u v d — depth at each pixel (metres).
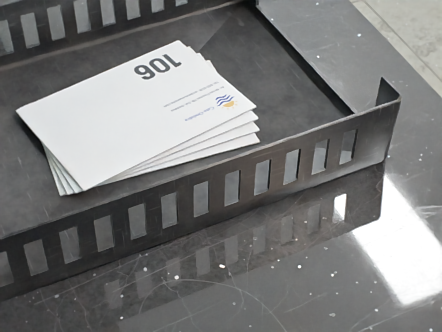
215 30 0.799
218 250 0.615
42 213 0.636
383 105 0.627
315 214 0.639
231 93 0.722
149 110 0.708
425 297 0.583
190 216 0.611
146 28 0.802
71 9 0.757
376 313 0.574
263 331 0.565
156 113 0.705
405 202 0.646
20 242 0.550
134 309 0.578
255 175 0.613
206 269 0.602
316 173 0.645
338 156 0.643
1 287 0.571
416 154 0.683
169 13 0.806
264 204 0.642
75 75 0.754
